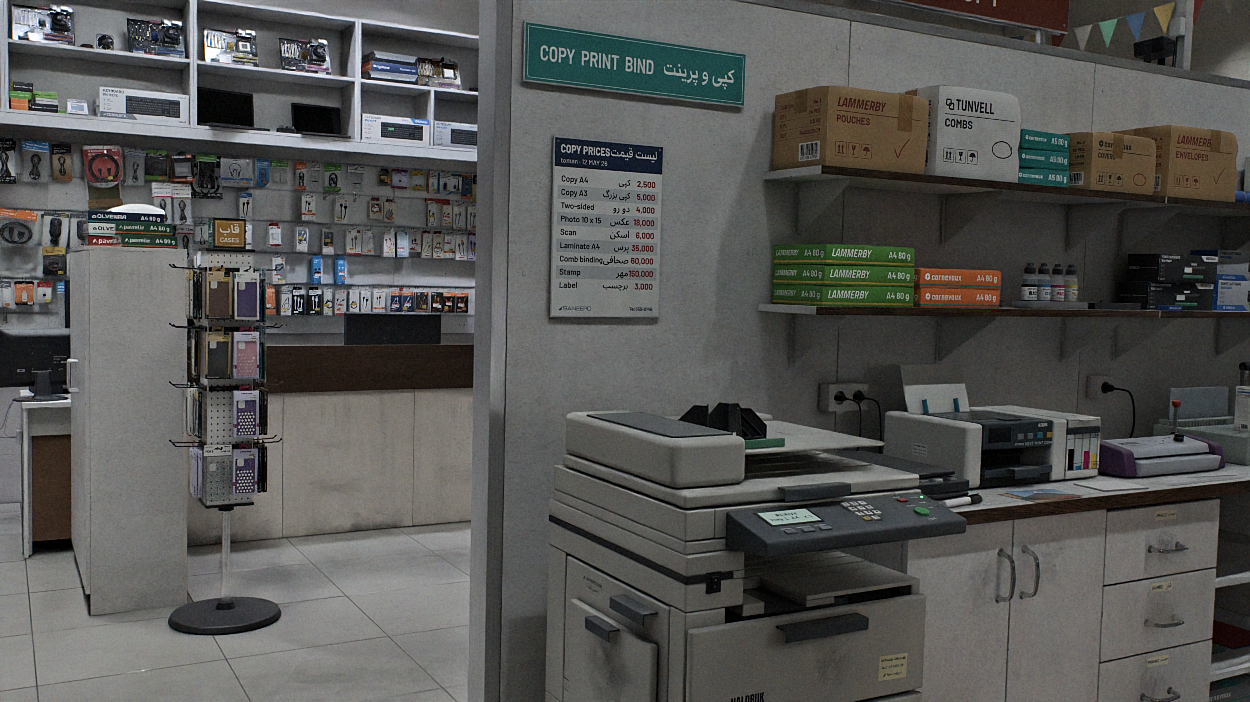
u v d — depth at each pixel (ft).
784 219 9.700
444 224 24.850
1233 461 10.728
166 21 21.391
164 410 14.863
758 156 9.519
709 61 9.168
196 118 21.500
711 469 6.807
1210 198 11.365
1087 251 11.652
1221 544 11.313
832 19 9.808
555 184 8.559
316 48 22.629
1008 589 8.492
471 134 24.302
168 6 22.009
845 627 6.972
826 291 9.006
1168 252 12.302
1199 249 12.565
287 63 22.405
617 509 7.306
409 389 19.993
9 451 21.287
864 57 10.014
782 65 9.578
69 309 18.003
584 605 7.631
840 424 10.169
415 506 20.199
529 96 8.444
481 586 8.617
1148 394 12.300
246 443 14.309
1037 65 11.101
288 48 22.524
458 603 15.510
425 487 20.268
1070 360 11.638
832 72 9.848
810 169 8.963
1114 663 9.171
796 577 7.472
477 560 8.685
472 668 8.797
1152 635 9.392
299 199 23.302
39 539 17.572
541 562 8.762
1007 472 9.103
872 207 10.180
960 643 8.277
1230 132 11.450
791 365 9.805
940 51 10.456
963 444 8.924
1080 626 8.931
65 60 21.275
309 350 19.007
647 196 8.966
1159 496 9.219
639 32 8.871
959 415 9.507
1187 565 9.563
